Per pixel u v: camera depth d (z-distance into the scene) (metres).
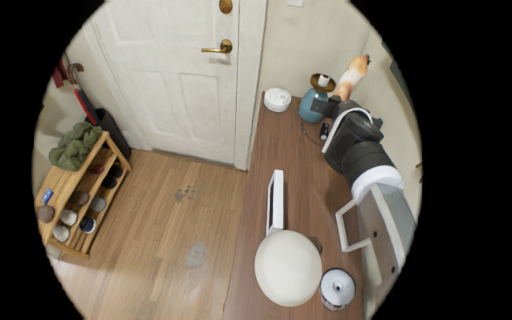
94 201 1.313
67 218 1.032
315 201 0.579
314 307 0.423
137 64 1.003
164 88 1.124
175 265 1.200
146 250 1.249
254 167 0.652
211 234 1.310
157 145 1.651
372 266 0.455
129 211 1.405
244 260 0.491
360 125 0.211
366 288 0.452
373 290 0.418
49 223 0.871
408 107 0.388
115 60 1.004
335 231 0.525
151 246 1.265
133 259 1.214
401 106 0.423
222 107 1.127
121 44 0.914
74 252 1.058
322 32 0.669
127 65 1.021
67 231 1.027
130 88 1.166
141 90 1.168
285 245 0.366
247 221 0.548
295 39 0.724
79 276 1.128
